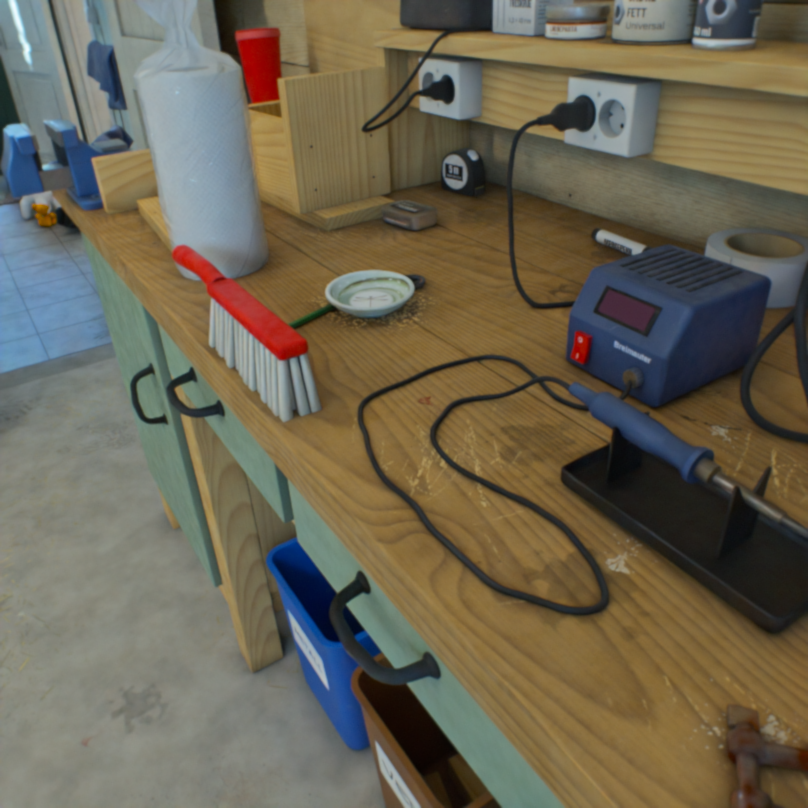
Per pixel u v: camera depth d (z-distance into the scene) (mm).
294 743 1304
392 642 577
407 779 966
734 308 572
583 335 612
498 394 594
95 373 2565
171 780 1252
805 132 621
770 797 310
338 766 1263
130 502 1926
